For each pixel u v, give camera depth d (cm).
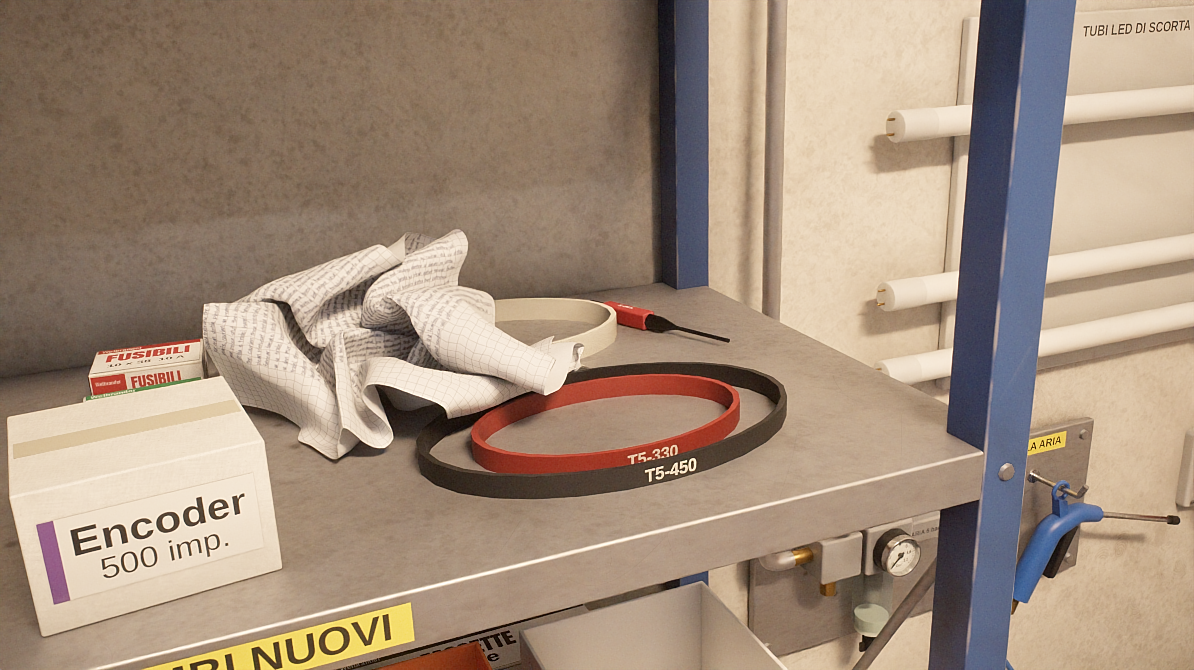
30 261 66.3
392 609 40.8
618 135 80.0
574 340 66.2
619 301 79.3
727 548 46.8
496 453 50.6
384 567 42.7
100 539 38.8
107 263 68.1
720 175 84.5
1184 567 124.5
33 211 65.6
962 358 52.0
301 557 43.7
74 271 67.5
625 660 77.3
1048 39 45.8
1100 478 113.9
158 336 70.7
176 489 39.7
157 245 69.0
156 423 42.9
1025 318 50.0
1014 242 48.4
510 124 76.3
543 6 74.8
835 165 88.7
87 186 66.4
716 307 77.0
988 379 50.5
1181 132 102.3
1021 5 45.1
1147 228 104.2
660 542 45.2
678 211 80.0
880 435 53.8
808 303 91.6
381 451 53.9
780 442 53.4
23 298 66.8
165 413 44.0
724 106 82.9
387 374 51.7
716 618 76.5
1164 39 97.9
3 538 46.3
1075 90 95.4
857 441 53.2
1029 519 109.4
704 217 81.1
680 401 59.3
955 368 52.6
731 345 68.5
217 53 67.3
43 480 38.0
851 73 86.7
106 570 39.2
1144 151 101.0
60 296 67.6
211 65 67.3
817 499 48.1
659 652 78.4
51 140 64.9
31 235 66.0
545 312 75.3
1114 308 105.5
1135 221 103.2
